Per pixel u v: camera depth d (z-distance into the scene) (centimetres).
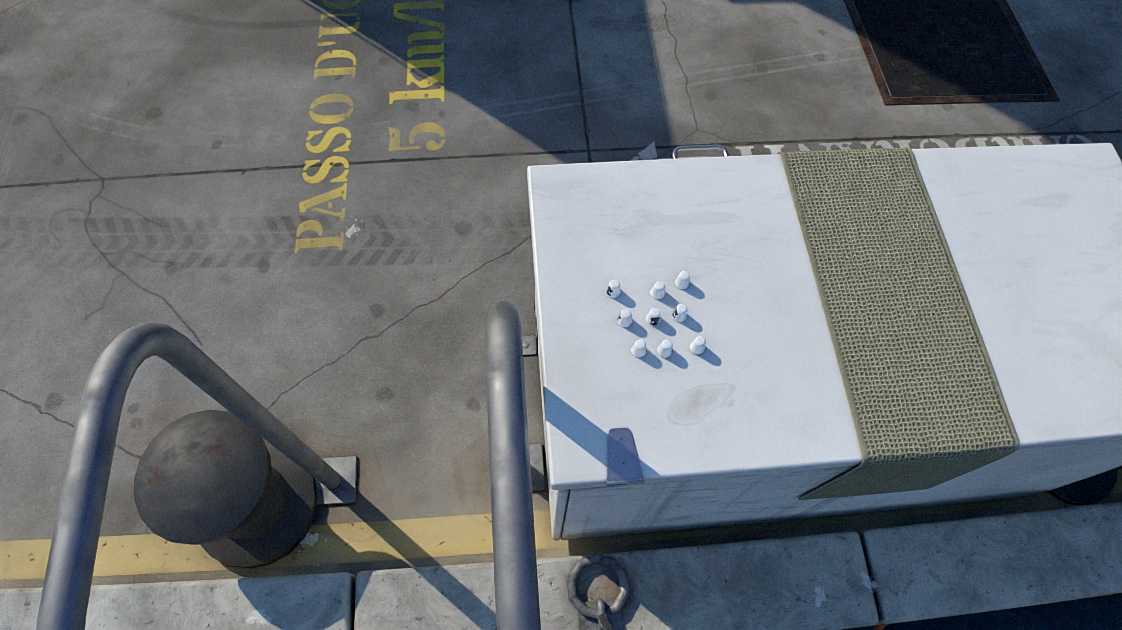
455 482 148.9
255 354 160.8
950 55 207.4
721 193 115.0
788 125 193.9
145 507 117.4
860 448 96.5
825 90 200.1
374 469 149.8
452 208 179.5
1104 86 204.4
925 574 130.7
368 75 199.1
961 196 115.8
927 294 107.1
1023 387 100.9
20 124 189.9
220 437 121.6
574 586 126.9
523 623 58.2
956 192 116.2
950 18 214.9
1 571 138.2
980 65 206.2
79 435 64.0
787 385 100.4
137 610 125.1
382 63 201.2
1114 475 150.3
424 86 197.4
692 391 99.8
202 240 174.0
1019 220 114.0
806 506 127.8
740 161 118.0
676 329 104.0
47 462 148.5
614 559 129.2
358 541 143.1
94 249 172.4
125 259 171.3
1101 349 103.8
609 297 106.1
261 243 173.9
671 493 104.8
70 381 156.9
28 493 145.5
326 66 200.3
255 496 119.4
